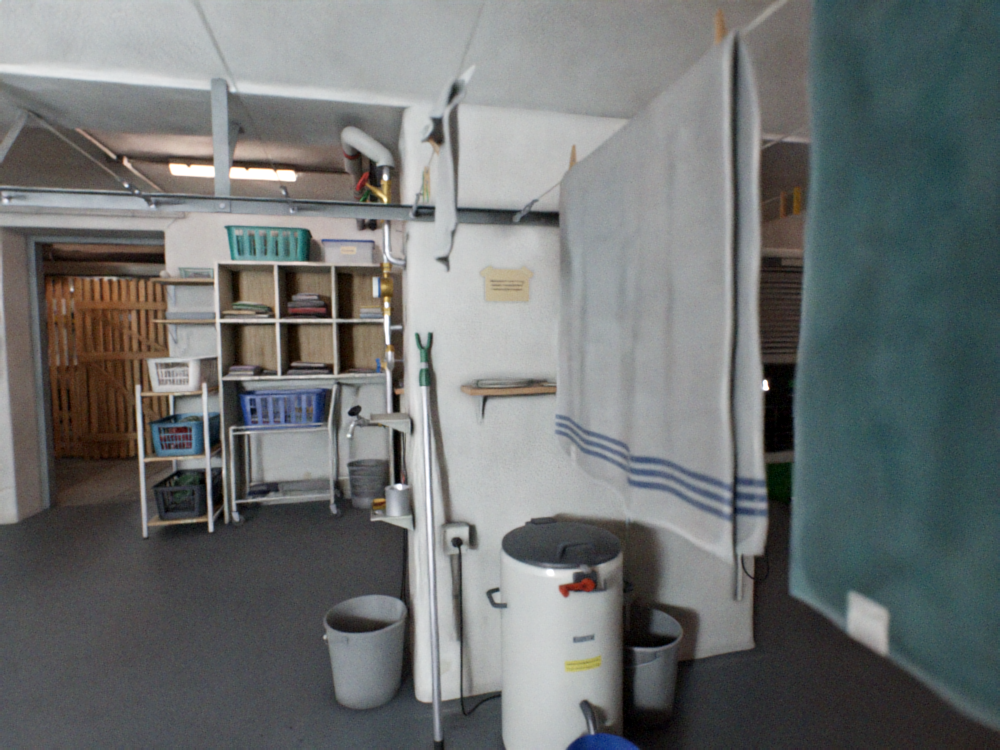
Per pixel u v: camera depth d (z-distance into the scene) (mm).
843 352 531
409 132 1680
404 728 1649
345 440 4139
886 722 1641
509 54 1542
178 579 2732
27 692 1834
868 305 500
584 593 1366
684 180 775
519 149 1755
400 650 1811
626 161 949
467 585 1786
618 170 1007
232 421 3787
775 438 1615
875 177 490
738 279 723
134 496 4281
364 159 2858
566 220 1231
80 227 3657
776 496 3960
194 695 1815
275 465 4030
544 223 1776
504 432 1788
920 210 445
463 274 1731
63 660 2024
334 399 3651
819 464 566
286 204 1588
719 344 726
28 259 3852
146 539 3311
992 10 384
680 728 1633
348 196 3556
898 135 459
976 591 407
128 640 2161
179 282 3635
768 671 1909
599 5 1418
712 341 741
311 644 2123
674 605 1972
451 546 1709
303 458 4074
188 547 3171
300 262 3623
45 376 3954
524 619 1405
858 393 513
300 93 1589
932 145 434
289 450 4048
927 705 1714
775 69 1680
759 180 693
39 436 3924
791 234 4223
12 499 3641
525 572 1395
